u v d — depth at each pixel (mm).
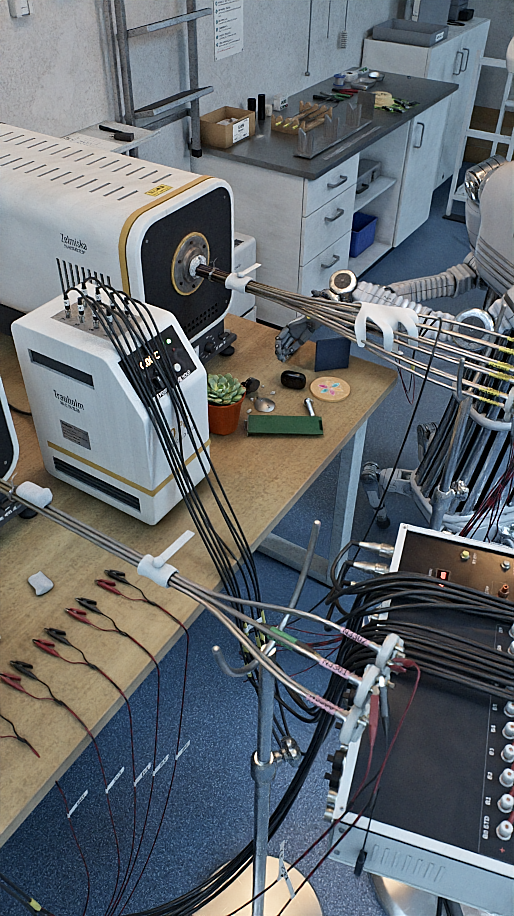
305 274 3077
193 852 1693
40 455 1551
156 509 1350
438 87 3651
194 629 2155
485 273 1752
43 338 1229
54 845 1701
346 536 2138
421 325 1307
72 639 1206
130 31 2372
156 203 1408
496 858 760
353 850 826
